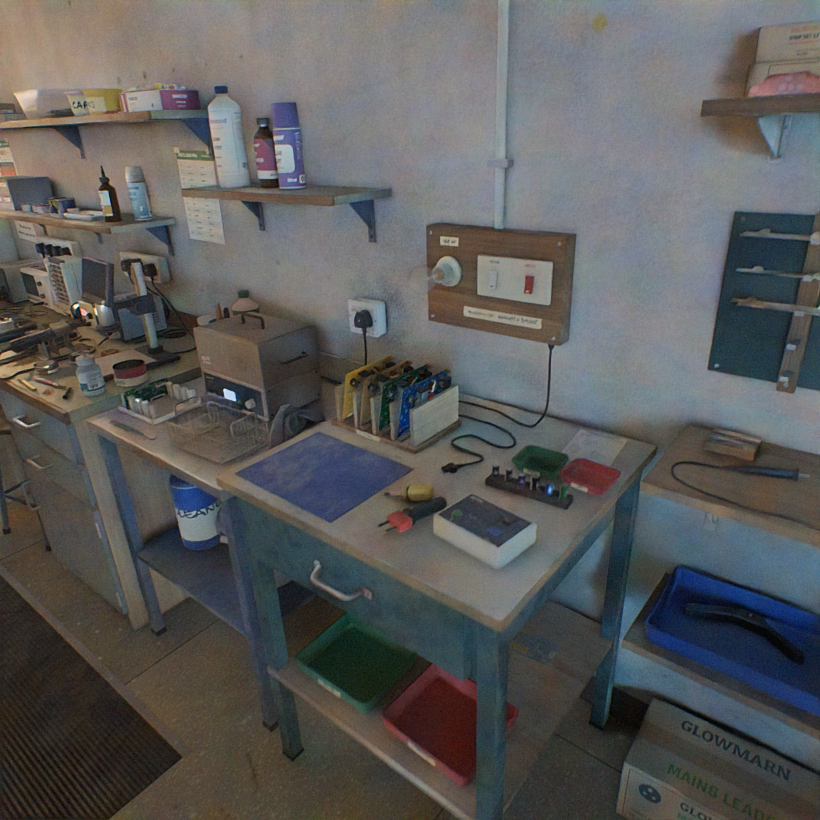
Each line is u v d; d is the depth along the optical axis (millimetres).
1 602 2053
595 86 1086
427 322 1517
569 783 1429
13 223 2901
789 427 1081
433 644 949
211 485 1275
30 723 1622
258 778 1465
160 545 1791
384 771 1471
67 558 2049
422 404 1227
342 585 1055
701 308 1104
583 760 1479
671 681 1432
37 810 1412
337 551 1028
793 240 976
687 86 999
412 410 1203
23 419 1820
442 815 1372
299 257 1729
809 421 1058
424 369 1336
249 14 1532
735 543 1217
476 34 1188
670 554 1317
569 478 1094
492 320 1339
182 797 1430
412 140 1362
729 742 1325
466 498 1013
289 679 1357
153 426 1537
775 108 757
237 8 1550
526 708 1269
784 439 1093
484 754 989
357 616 1060
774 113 759
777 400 1078
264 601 1296
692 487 978
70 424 1600
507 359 1406
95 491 1706
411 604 949
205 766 1498
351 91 1419
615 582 1363
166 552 1760
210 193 1555
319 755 1514
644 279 1150
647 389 1221
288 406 1478
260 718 1615
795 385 1037
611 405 1282
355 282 1625
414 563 930
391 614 993
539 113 1165
